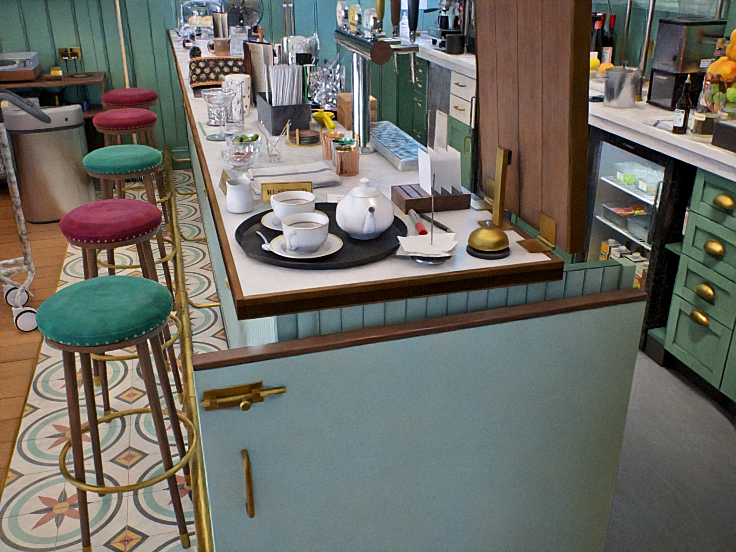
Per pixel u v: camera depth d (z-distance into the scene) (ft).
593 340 4.719
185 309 10.030
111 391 9.438
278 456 4.332
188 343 9.156
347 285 4.182
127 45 17.440
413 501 4.807
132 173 10.438
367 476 4.602
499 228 4.983
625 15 12.767
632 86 10.266
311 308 4.160
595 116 10.570
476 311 4.593
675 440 8.454
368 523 4.764
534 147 4.649
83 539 6.721
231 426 4.149
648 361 10.069
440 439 4.662
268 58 8.826
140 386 9.541
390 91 19.616
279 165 6.513
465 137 15.149
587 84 4.056
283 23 18.185
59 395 9.355
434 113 17.299
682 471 7.954
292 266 4.382
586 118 4.140
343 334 4.214
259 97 7.852
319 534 4.674
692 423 8.755
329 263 4.337
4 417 8.921
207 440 4.138
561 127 4.260
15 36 16.738
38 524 7.257
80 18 16.945
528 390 4.722
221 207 5.460
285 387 4.121
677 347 9.468
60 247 14.009
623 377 4.934
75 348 5.906
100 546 6.986
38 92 16.800
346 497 4.619
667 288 9.920
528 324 4.504
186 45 13.756
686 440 8.453
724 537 7.062
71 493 7.668
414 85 18.200
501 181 4.885
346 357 4.197
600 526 5.488
